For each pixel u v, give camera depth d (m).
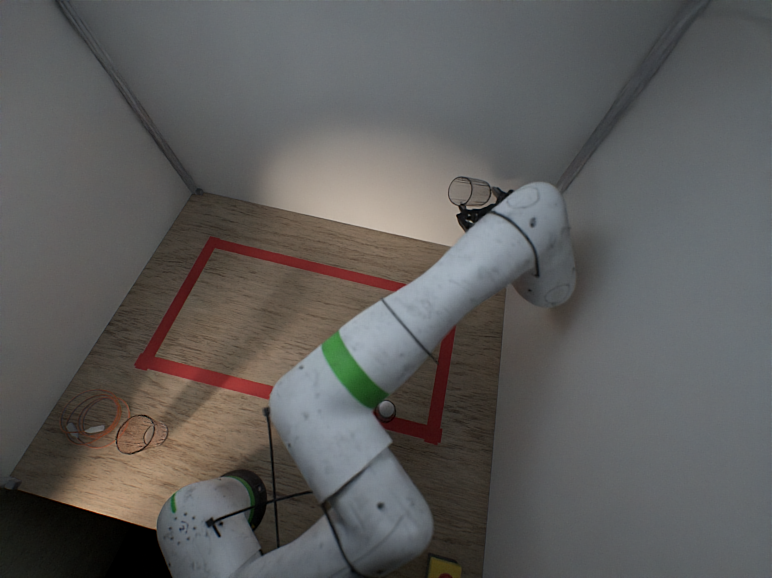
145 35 0.730
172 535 0.576
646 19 0.513
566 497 0.526
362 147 0.865
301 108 0.803
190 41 0.718
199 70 0.776
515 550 0.646
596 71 0.590
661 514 0.357
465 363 0.984
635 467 0.406
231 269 1.087
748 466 0.286
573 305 0.643
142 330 0.986
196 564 0.558
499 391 0.939
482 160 0.813
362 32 0.622
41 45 0.682
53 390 0.873
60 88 0.732
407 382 0.953
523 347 0.840
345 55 0.667
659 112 0.518
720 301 0.346
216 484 0.655
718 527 0.299
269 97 0.796
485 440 0.895
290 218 1.186
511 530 0.680
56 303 0.830
